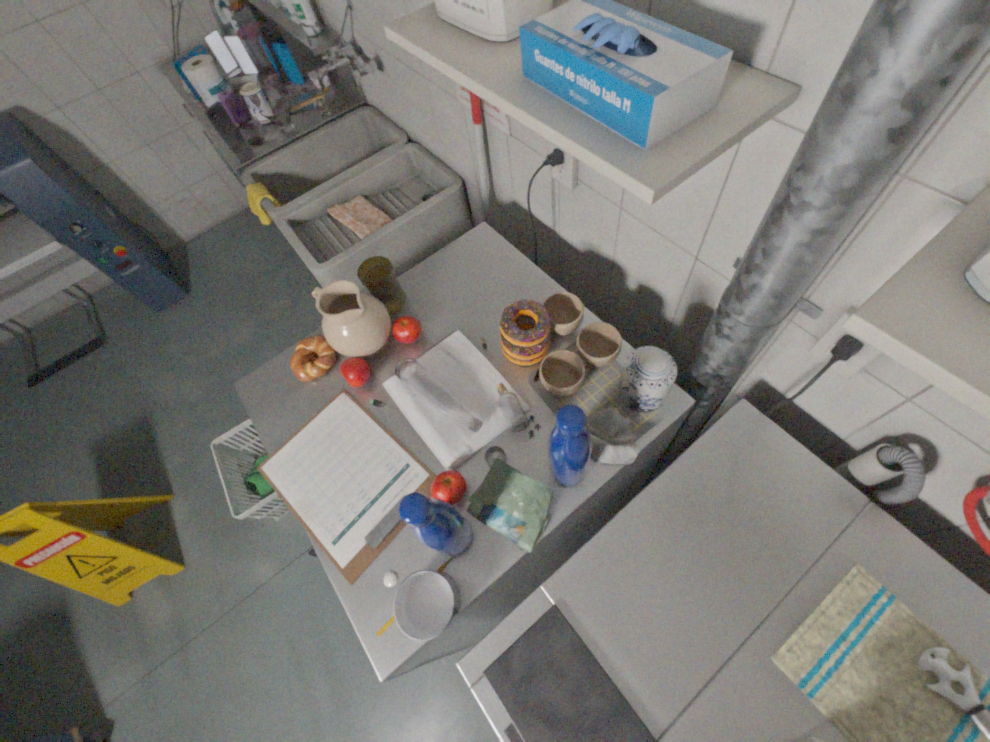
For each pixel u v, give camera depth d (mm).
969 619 648
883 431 753
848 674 630
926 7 344
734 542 734
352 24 1515
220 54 2063
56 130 2203
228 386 2300
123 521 1978
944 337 359
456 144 1422
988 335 355
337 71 1873
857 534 719
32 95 2078
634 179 494
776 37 534
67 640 1772
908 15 354
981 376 340
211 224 2943
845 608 669
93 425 2278
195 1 2212
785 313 681
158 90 2343
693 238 839
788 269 590
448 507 648
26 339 2572
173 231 2827
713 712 630
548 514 776
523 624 711
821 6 483
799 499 755
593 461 829
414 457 871
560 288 1041
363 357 1001
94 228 2136
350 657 1627
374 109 1815
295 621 1709
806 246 551
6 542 2012
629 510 778
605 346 930
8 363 2565
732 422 835
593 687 652
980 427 617
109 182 2466
